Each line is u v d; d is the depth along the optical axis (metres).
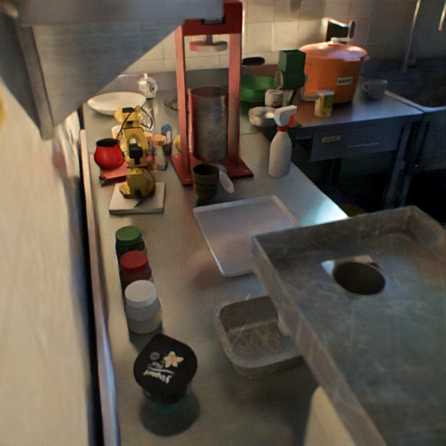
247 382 0.729
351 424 0.338
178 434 0.651
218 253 1.031
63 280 0.521
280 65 1.639
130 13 0.449
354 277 0.552
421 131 1.998
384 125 1.895
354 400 0.326
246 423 0.667
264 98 1.971
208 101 1.244
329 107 1.836
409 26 2.455
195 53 2.156
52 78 0.529
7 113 0.328
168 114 1.872
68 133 1.039
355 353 0.412
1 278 0.256
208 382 0.729
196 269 0.982
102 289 0.851
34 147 0.469
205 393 0.711
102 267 0.986
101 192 1.282
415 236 0.574
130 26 0.526
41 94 0.524
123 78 2.084
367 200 2.618
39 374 0.312
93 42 0.522
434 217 2.459
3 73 0.367
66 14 0.431
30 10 0.420
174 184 1.328
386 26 2.410
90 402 0.584
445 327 0.440
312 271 0.515
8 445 0.218
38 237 0.402
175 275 0.963
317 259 0.534
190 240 1.077
